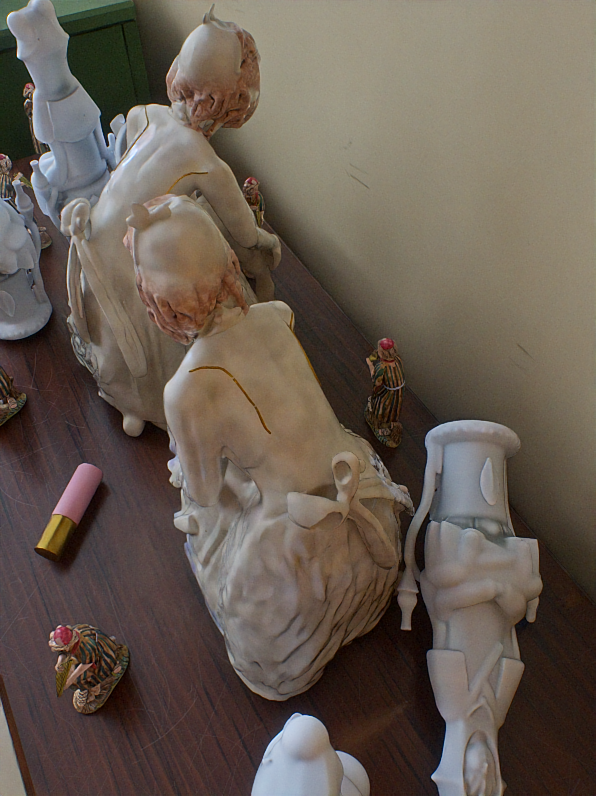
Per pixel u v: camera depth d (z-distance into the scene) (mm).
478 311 526
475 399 580
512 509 499
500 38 399
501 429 428
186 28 825
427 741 403
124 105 893
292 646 371
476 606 397
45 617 451
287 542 330
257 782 198
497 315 507
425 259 562
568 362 458
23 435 542
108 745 403
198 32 400
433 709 414
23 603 457
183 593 460
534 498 561
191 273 294
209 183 426
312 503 310
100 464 524
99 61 838
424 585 402
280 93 674
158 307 302
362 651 435
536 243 440
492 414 566
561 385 474
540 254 441
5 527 492
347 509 315
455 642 393
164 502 503
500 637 398
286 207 773
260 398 313
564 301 438
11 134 847
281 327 330
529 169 419
